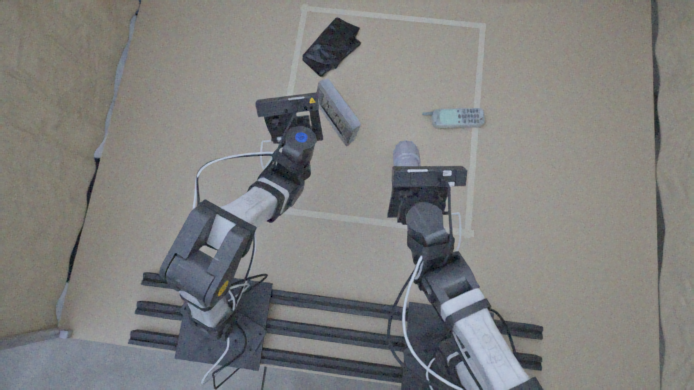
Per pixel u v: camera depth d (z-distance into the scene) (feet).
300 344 3.178
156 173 3.468
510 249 3.305
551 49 3.654
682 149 3.184
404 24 3.721
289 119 2.749
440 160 3.461
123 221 3.389
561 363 3.127
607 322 3.183
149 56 3.688
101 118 3.508
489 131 3.507
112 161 3.494
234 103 3.587
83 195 3.392
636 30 3.682
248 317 3.102
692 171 3.055
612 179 3.410
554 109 3.540
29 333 2.909
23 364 5.986
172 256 1.936
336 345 3.174
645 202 3.368
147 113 3.578
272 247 3.331
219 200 3.415
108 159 3.498
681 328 2.986
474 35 3.690
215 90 3.613
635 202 3.369
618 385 3.090
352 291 3.254
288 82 3.620
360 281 3.269
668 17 3.569
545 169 3.434
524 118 3.527
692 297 2.911
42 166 2.906
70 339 6.049
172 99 3.601
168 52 3.693
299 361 3.076
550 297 3.226
